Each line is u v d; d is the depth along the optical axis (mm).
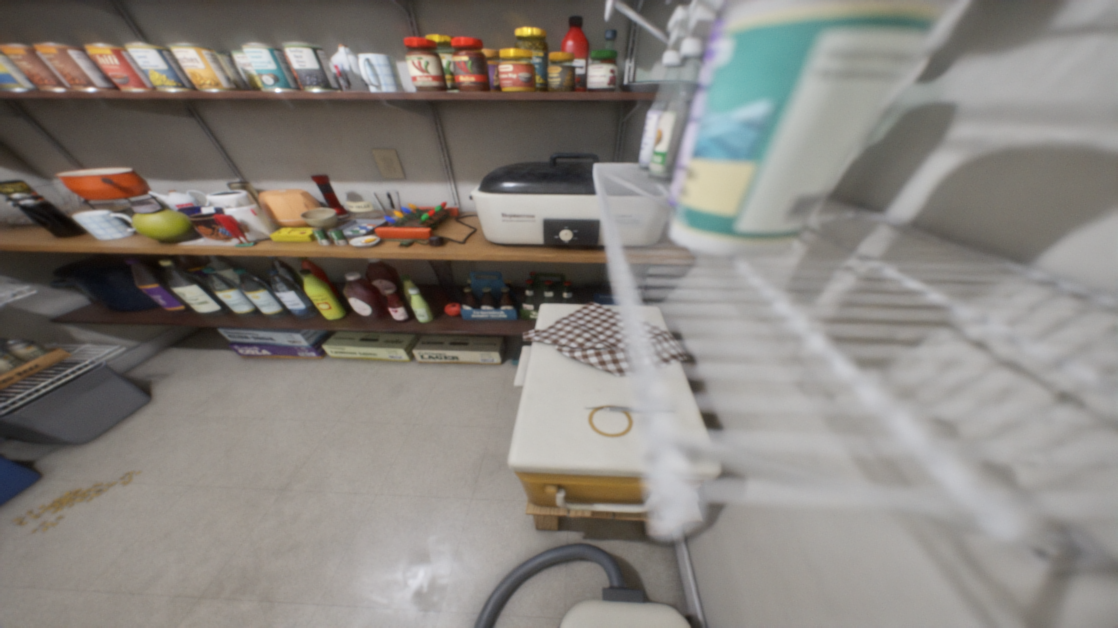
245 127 1151
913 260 335
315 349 1621
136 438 1267
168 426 1316
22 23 967
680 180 343
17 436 1183
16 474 1071
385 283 1429
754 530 590
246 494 1086
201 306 1319
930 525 308
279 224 1096
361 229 1093
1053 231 238
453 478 1135
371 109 1093
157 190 1343
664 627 682
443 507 1053
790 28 162
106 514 1031
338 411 1384
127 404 1349
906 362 337
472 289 1330
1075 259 227
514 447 596
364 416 1362
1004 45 271
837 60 163
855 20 152
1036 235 247
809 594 453
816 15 155
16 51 788
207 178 1296
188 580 888
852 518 392
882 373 363
